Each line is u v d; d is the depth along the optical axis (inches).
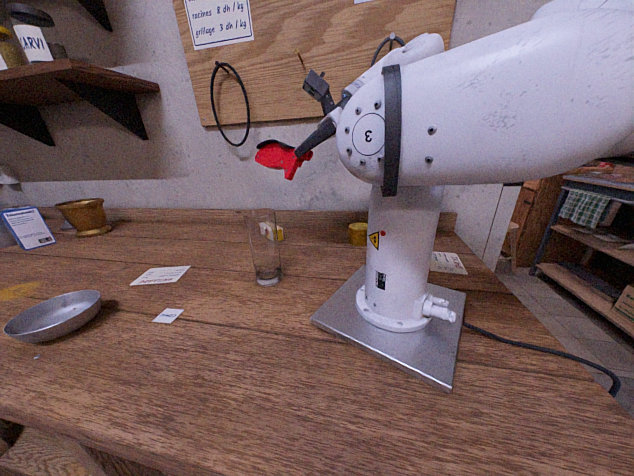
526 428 8.74
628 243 55.00
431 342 12.00
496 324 13.65
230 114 28.40
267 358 12.19
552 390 9.99
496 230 27.54
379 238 11.79
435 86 6.03
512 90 5.13
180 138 31.92
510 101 5.20
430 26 21.06
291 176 17.23
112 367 12.17
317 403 9.93
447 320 13.41
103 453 15.67
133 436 9.12
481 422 8.98
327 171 29.19
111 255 26.12
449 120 6.00
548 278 73.78
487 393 9.99
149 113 31.44
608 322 55.61
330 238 27.71
